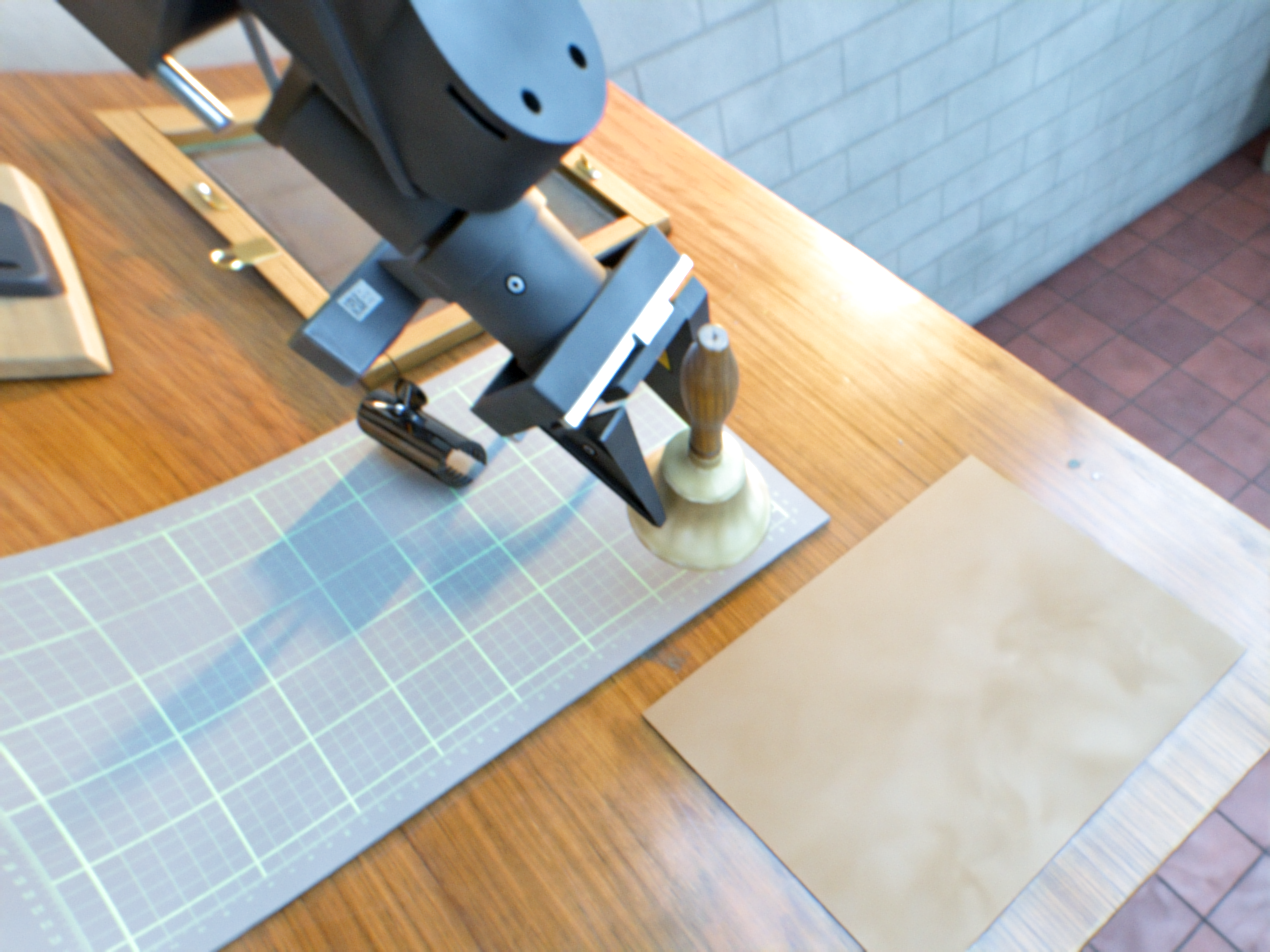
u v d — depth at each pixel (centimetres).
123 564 55.1
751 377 63.2
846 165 139.3
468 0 26.7
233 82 81.1
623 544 55.3
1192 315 194.0
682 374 37.1
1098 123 177.8
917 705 49.1
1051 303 196.9
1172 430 176.5
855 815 45.9
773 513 56.4
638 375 37.6
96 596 53.9
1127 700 49.0
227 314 67.2
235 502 57.6
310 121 31.0
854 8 122.7
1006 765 47.2
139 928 43.9
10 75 77.9
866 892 43.8
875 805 46.2
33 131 75.2
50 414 61.5
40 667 51.4
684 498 44.7
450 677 50.6
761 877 44.6
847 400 61.9
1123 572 53.5
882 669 50.4
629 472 40.5
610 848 45.6
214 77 81.1
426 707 49.7
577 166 74.2
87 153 74.8
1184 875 130.7
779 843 45.2
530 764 48.1
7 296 64.6
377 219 33.3
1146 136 192.9
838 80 128.0
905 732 48.3
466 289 34.8
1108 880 44.2
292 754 48.3
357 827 46.1
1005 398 61.7
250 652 51.8
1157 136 195.9
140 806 47.1
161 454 60.1
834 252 70.3
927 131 146.6
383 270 39.2
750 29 114.1
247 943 43.6
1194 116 201.4
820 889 44.0
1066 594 52.8
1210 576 53.6
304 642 52.1
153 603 53.6
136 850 45.9
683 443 44.6
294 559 55.2
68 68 82.9
